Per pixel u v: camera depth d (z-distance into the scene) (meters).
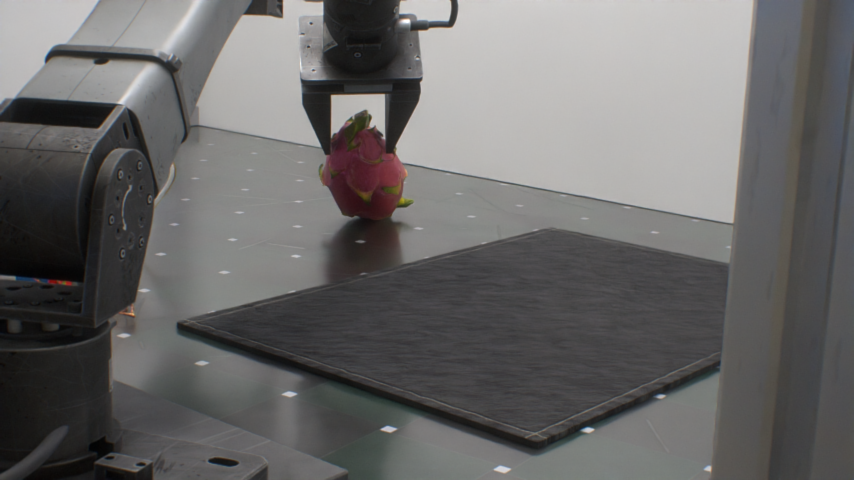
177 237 1.149
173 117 0.607
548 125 1.405
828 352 0.230
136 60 0.597
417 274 1.041
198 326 0.887
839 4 0.226
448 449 0.706
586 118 1.373
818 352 0.238
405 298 0.973
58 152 0.533
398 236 1.183
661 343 0.889
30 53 1.619
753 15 0.230
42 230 0.528
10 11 1.588
